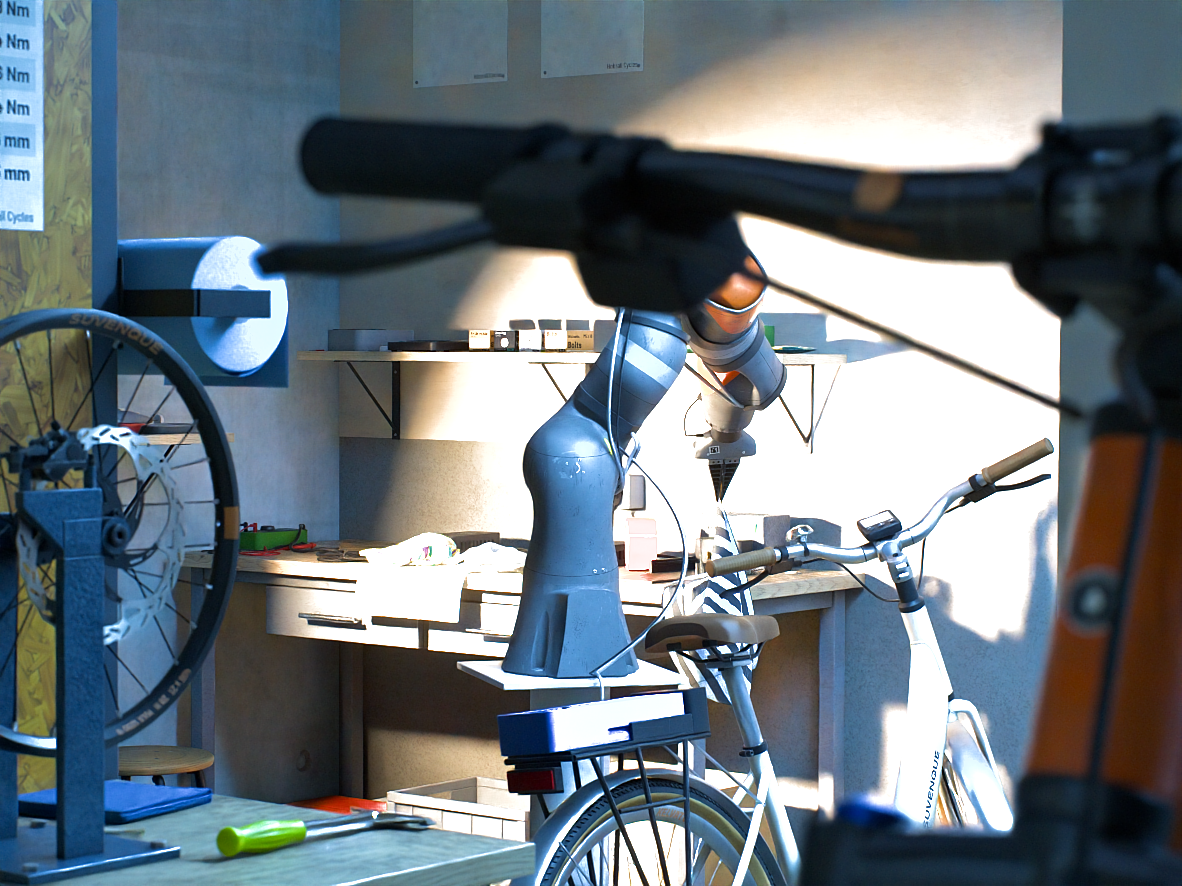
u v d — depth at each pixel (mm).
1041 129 834
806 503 5891
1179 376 843
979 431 5618
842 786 5801
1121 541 826
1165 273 800
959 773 4884
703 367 5144
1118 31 3542
